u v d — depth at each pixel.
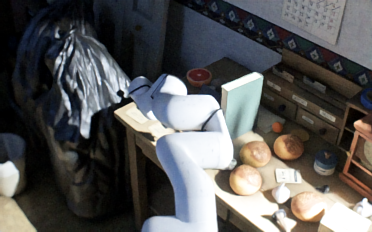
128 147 1.900
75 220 2.200
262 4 1.945
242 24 2.073
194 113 1.069
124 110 1.815
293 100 1.789
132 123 1.751
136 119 1.770
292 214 1.420
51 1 2.637
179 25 2.410
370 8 1.584
